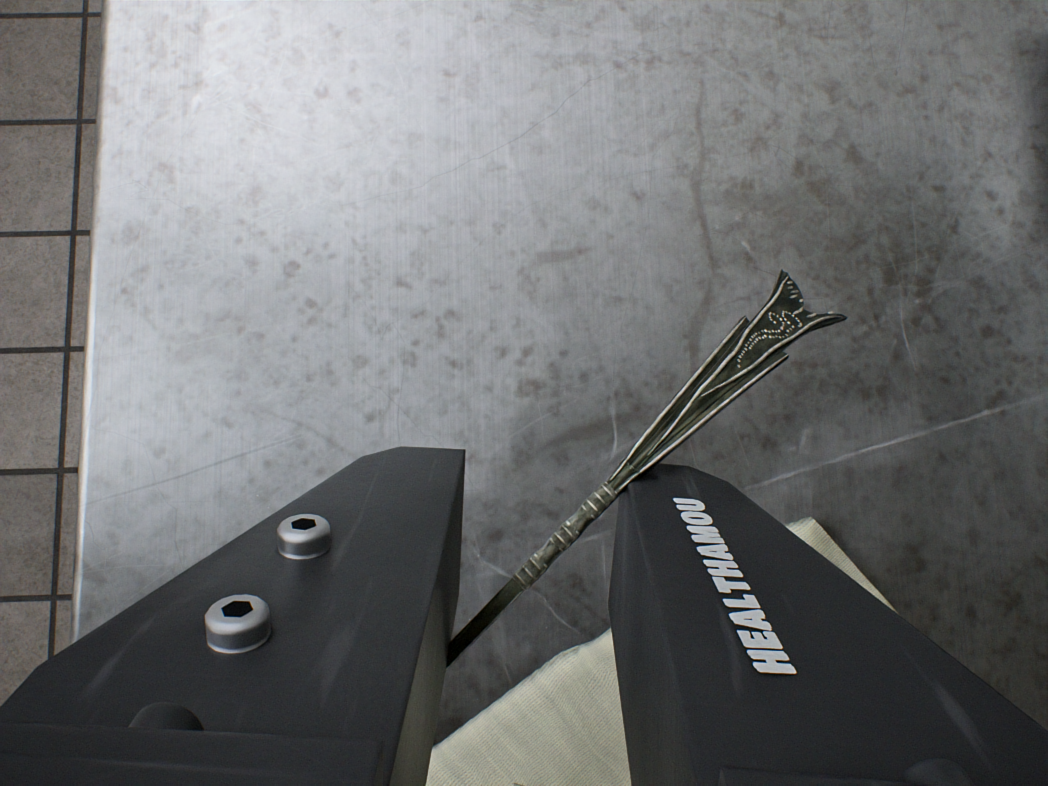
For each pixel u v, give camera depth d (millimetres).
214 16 233
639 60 233
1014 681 209
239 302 221
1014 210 228
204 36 232
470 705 206
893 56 234
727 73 233
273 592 91
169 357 218
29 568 1085
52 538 1091
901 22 236
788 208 227
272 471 214
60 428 1113
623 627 117
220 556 97
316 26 233
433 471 122
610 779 199
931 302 223
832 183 228
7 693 1061
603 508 122
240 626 80
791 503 215
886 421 218
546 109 230
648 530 109
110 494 213
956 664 86
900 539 214
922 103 232
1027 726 78
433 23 234
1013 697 208
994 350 222
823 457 217
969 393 220
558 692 202
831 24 235
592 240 225
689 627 89
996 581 213
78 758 58
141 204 224
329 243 223
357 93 230
